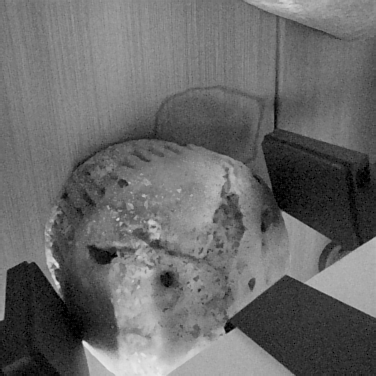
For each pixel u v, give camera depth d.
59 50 0.128
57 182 0.139
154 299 0.095
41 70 0.127
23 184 0.132
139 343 0.097
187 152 0.118
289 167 0.115
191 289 0.097
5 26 0.118
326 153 0.098
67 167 0.139
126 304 0.095
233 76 0.171
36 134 0.131
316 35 0.193
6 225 0.133
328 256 0.240
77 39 0.130
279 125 0.195
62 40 0.128
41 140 0.132
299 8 0.132
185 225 0.098
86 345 0.113
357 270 0.056
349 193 0.095
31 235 0.138
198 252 0.096
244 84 0.175
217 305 0.100
